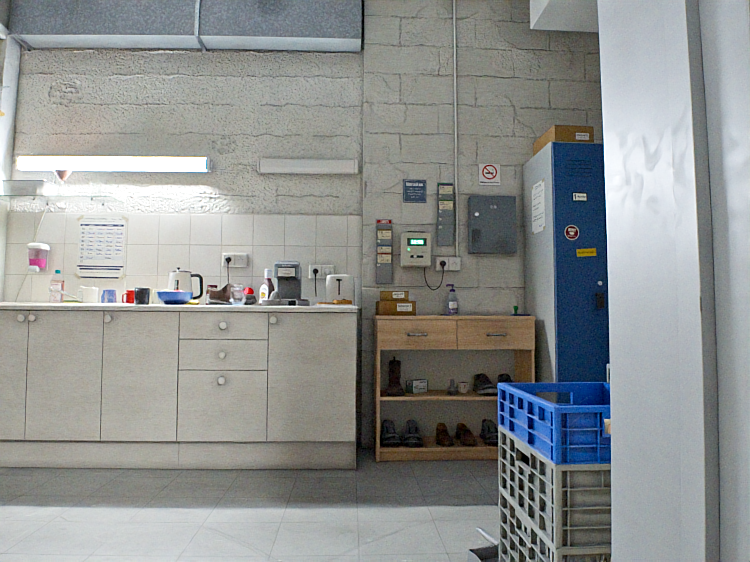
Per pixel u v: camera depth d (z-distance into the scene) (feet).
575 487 3.317
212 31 10.856
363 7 11.683
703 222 1.259
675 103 1.342
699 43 1.290
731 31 1.184
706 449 1.221
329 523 6.730
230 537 6.246
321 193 11.372
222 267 11.113
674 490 1.394
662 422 1.458
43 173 11.098
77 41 11.041
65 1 10.747
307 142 11.433
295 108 11.472
